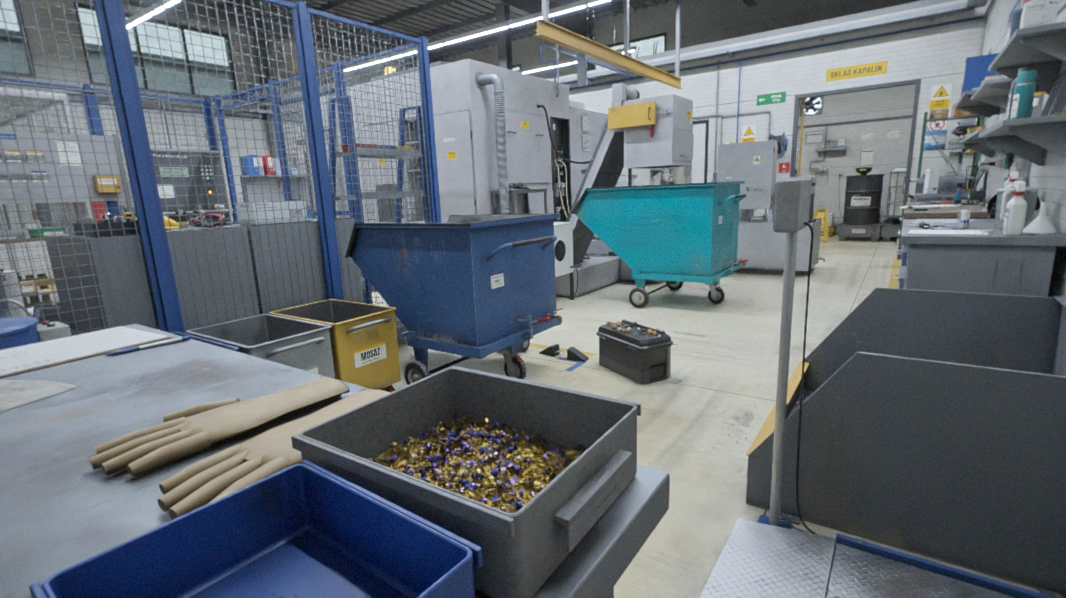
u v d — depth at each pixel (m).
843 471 1.702
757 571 1.556
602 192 5.083
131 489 0.512
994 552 1.515
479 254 2.752
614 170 5.580
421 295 2.979
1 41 16.369
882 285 5.619
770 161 6.289
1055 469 1.404
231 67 10.944
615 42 12.654
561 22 11.857
